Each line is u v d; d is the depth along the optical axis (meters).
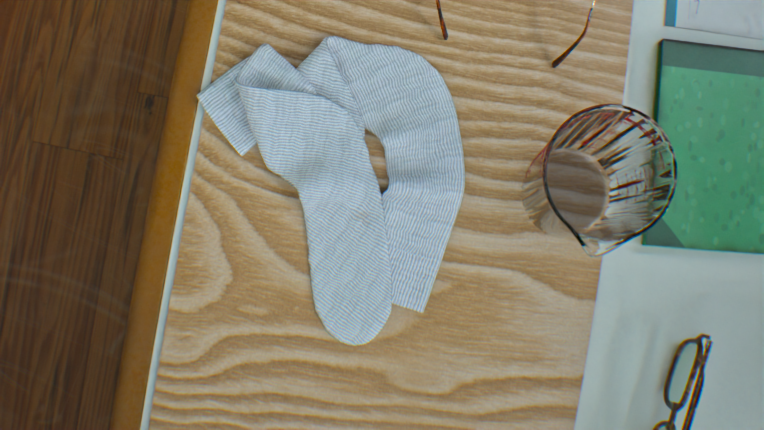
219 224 0.827
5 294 1.538
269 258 0.819
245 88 0.830
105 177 1.585
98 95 1.618
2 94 1.620
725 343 0.795
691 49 0.843
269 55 0.846
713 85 0.835
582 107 0.846
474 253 0.818
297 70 0.848
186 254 0.821
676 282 0.810
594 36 0.861
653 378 0.790
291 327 0.805
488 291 0.810
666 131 0.826
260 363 0.798
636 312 0.805
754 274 0.809
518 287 0.810
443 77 0.855
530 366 0.793
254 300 0.811
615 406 0.785
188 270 0.818
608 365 0.794
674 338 0.798
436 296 0.810
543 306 0.806
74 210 1.572
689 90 0.835
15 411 1.490
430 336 0.801
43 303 1.535
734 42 0.860
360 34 0.865
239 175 0.837
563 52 0.858
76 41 1.641
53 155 1.594
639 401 0.786
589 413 0.784
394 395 0.790
